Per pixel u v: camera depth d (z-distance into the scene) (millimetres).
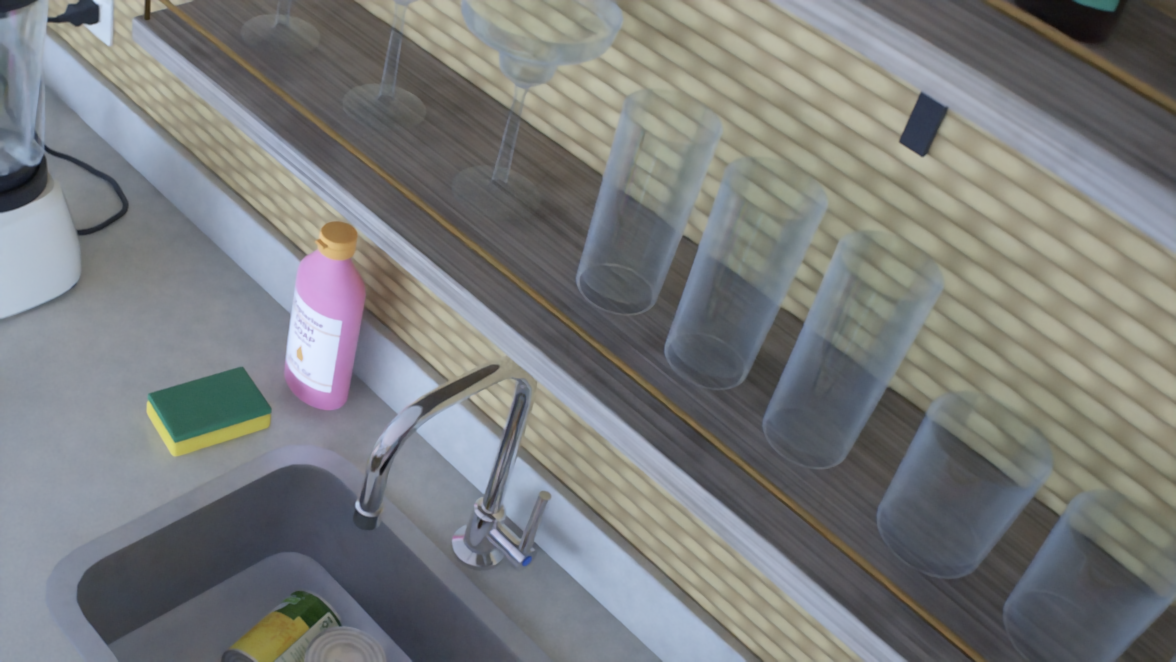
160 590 1311
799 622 1079
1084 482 827
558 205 1032
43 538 1227
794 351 939
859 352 936
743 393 899
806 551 799
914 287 880
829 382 919
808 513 778
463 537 1276
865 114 861
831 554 800
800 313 966
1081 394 808
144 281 1510
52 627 1157
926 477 860
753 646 1133
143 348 1430
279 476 1333
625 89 1018
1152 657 767
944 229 846
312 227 1429
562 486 1251
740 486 833
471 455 1329
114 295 1486
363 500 1061
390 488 1329
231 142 1493
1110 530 823
